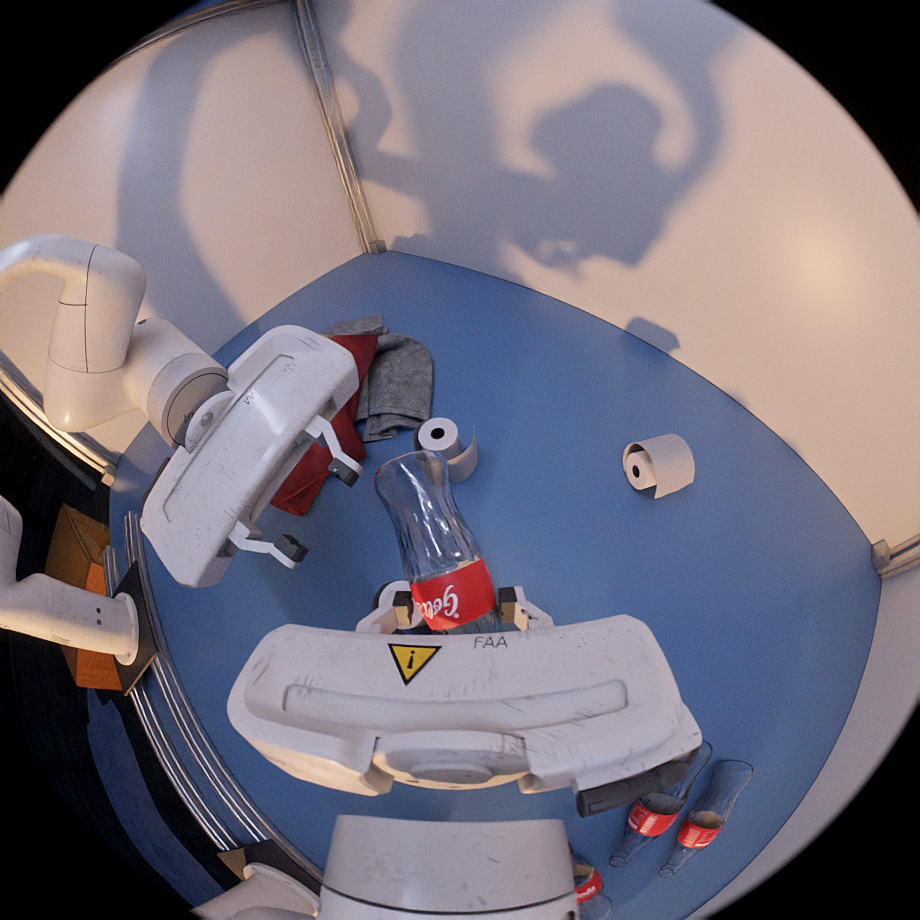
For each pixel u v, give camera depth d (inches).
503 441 14.13
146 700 7.48
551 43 4.06
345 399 8.22
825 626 5.68
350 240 27.81
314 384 7.02
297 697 3.46
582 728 2.79
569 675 3.77
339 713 3.30
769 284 7.57
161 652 9.27
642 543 10.78
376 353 17.67
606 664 3.82
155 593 11.71
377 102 12.38
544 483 12.79
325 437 7.01
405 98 11.32
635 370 15.49
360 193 23.13
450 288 22.11
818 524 8.55
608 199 11.24
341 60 8.36
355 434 14.44
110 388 4.63
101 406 4.47
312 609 11.08
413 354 16.23
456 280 22.76
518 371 16.33
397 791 6.75
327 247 26.49
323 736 2.52
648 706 2.80
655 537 10.79
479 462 13.72
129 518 13.56
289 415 6.66
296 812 5.68
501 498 12.71
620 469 12.59
